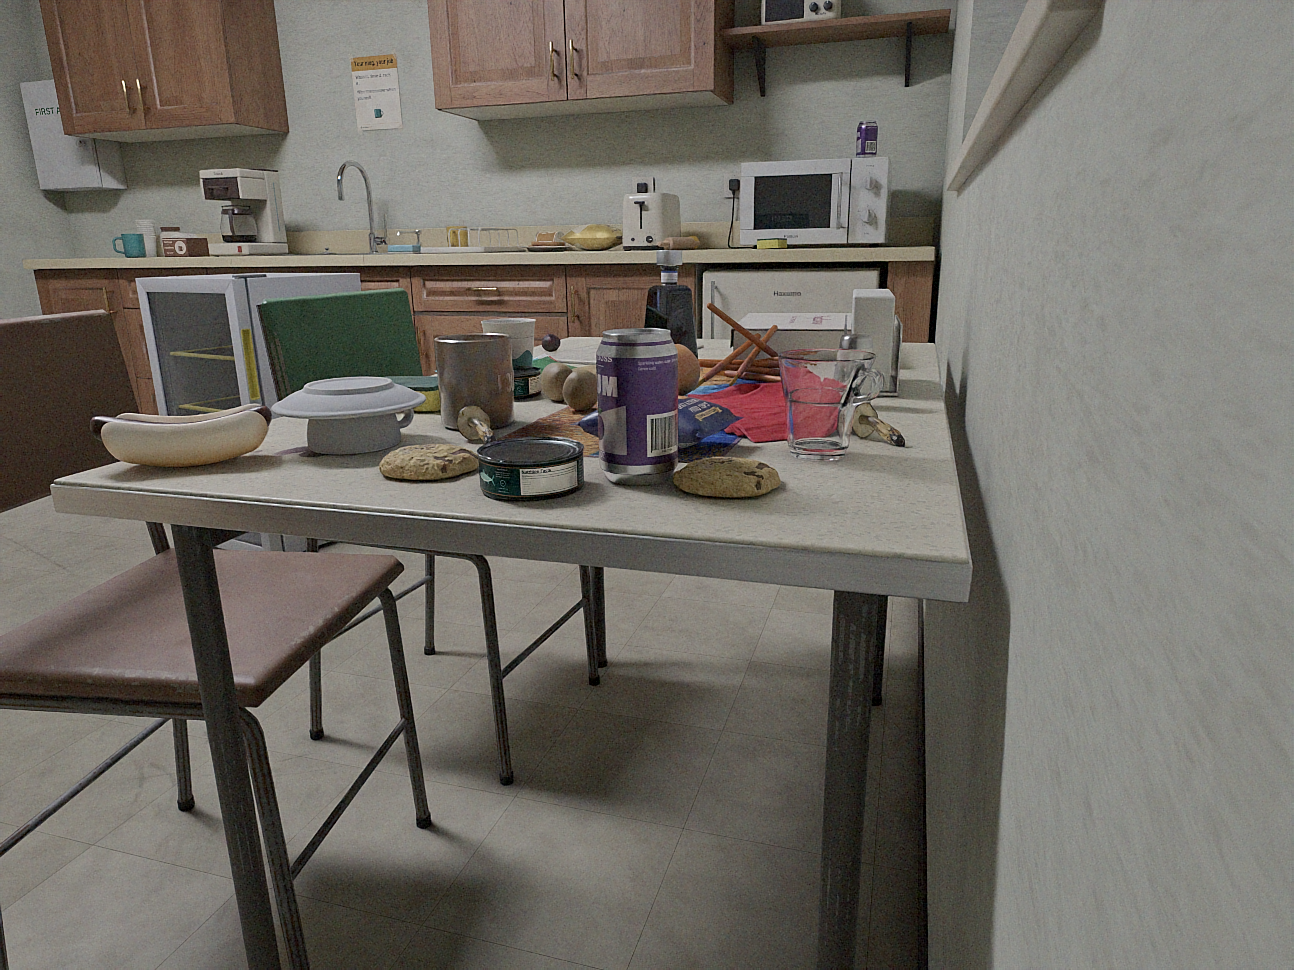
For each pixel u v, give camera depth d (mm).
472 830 1407
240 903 898
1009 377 605
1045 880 355
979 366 872
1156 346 248
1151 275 258
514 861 1334
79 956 1167
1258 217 180
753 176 2729
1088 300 349
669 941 1176
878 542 553
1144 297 264
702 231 3252
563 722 1722
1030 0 433
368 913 1234
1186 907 193
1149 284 260
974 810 636
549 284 2903
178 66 3391
